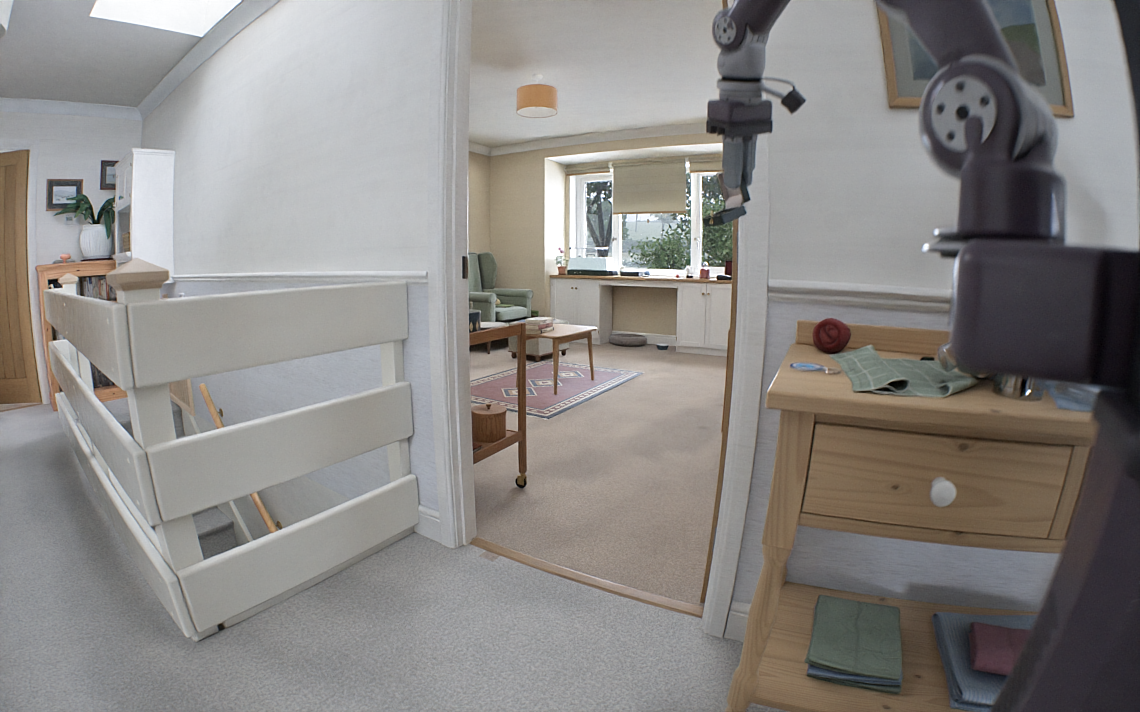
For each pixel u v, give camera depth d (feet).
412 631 3.861
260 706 2.737
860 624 2.509
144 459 2.937
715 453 8.021
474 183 19.339
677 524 5.780
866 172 2.882
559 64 10.682
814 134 3.035
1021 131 0.823
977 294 0.721
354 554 4.712
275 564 3.905
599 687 3.247
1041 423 1.387
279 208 6.536
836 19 2.797
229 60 7.334
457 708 3.014
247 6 6.588
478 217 19.730
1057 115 2.041
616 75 11.309
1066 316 0.592
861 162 2.890
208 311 3.378
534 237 19.328
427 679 3.294
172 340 3.132
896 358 2.617
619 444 8.604
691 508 6.170
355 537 4.727
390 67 5.084
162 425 3.157
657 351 17.441
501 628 3.972
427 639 3.772
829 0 2.792
